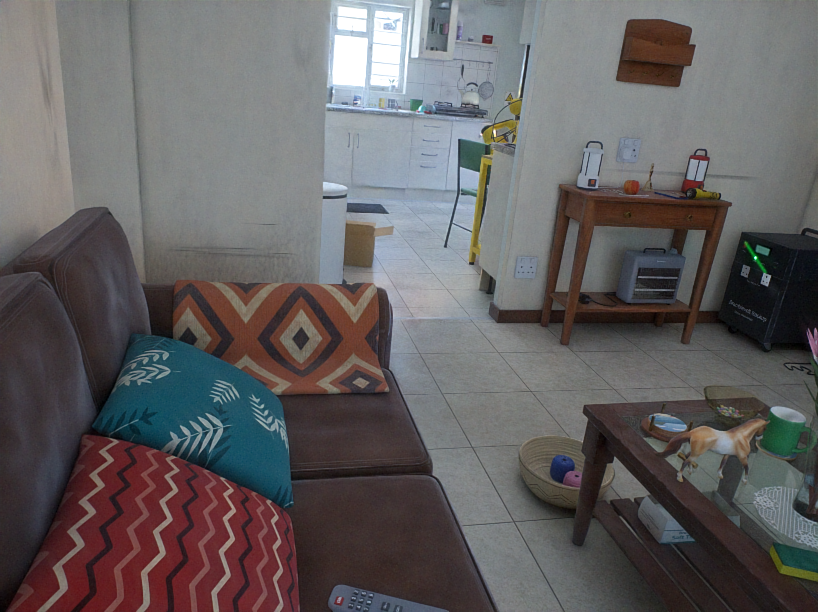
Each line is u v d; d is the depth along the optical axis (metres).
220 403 1.173
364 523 1.145
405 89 6.764
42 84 1.525
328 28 2.737
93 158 2.670
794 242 3.263
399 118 6.297
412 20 6.540
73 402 0.972
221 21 2.639
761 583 1.102
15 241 1.362
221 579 0.795
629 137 3.221
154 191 2.821
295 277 3.104
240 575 0.819
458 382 2.698
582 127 3.147
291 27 2.704
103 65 2.556
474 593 1.016
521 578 1.644
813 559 1.134
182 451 1.084
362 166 6.388
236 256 3.005
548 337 3.291
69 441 0.952
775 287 3.202
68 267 1.112
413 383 2.652
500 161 3.614
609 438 1.560
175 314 1.645
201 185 2.855
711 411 1.706
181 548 0.793
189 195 2.859
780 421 1.485
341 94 6.642
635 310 3.234
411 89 6.778
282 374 1.659
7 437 0.739
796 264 3.140
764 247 3.272
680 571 1.535
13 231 1.350
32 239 1.464
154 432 1.064
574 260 3.077
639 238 3.445
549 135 3.125
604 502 1.771
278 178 2.917
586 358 3.070
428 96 6.843
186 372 1.196
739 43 3.168
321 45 2.755
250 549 0.868
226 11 2.630
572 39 2.981
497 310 3.423
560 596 1.596
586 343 3.257
